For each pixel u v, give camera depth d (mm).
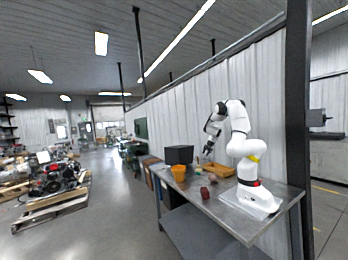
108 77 7929
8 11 3332
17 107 9330
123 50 5253
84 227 1958
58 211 2367
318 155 2589
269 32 1005
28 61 5594
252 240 601
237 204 803
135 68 7013
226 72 1344
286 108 965
